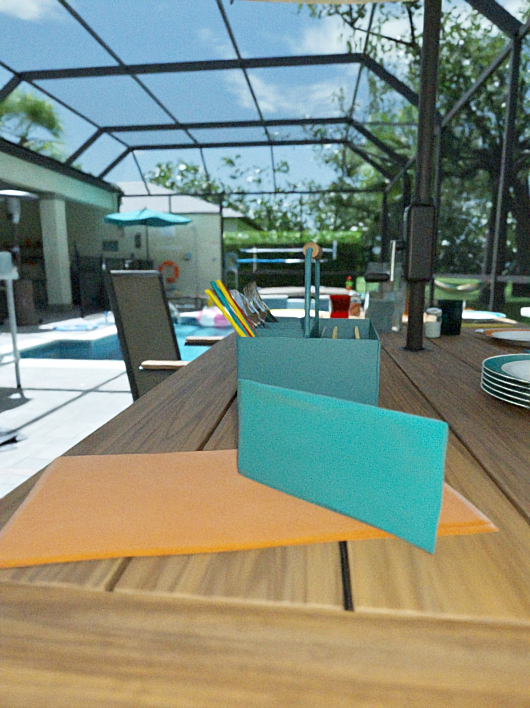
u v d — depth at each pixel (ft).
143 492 1.265
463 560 0.974
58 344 20.938
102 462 1.464
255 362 1.904
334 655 0.734
